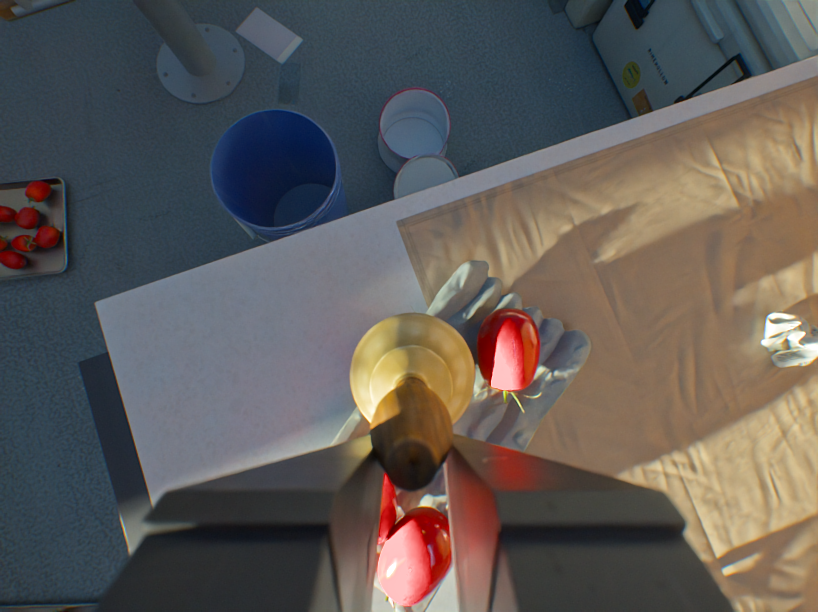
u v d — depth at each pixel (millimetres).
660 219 383
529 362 300
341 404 351
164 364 349
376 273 367
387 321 240
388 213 374
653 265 377
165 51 1270
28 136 1228
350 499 64
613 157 389
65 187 1192
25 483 1109
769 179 392
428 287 366
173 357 350
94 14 1285
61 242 1192
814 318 377
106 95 1254
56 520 1101
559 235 377
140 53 1275
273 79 1283
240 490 53
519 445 330
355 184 1251
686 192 387
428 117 1280
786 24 852
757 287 379
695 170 391
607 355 365
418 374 183
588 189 384
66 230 1175
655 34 1094
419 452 86
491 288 350
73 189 1214
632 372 364
